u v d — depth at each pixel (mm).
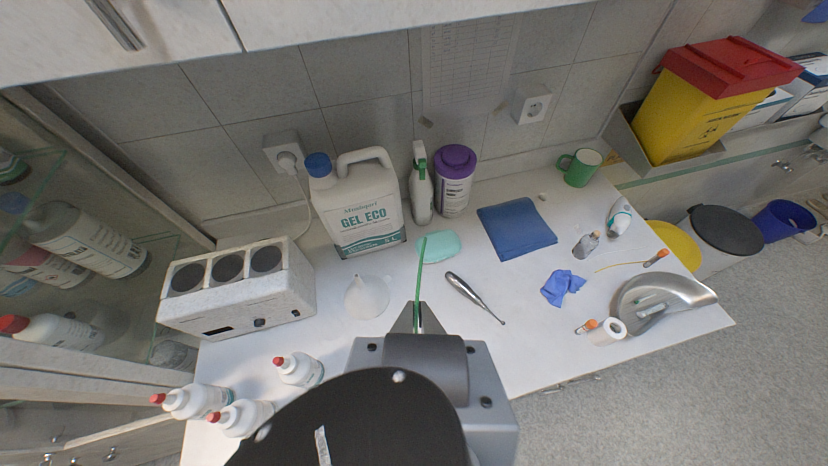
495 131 770
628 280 700
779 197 1940
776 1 676
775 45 790
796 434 1234
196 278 598
